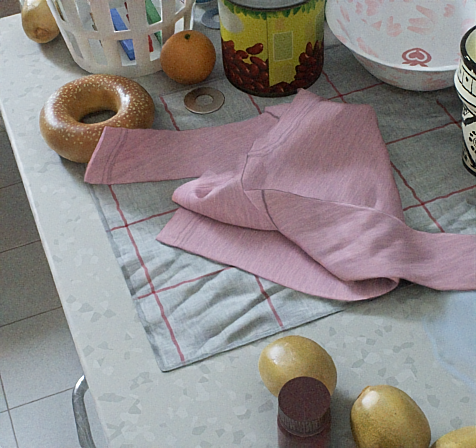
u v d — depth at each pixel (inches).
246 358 25.07
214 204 28.02
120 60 33.28
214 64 33.07
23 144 31.85
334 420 23.56
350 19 32.76
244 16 30.36
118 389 24.63
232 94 32.95
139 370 25.02
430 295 26.16
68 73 34.52
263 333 25.57
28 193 30.18
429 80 30.19
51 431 64.49
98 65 33.77
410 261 26.46
